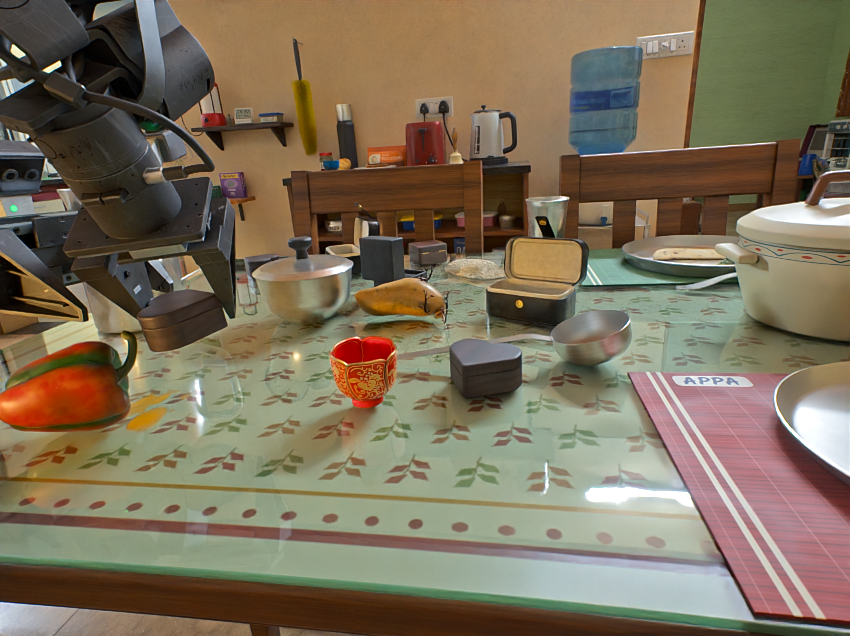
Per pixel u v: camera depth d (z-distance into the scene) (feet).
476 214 3.502
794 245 1.670
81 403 1.341
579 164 3.318
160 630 3.702
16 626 3.838
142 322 1.387
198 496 1.177
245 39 7.887
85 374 1.349
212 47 8.009
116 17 1.116
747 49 17.860
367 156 7.828
